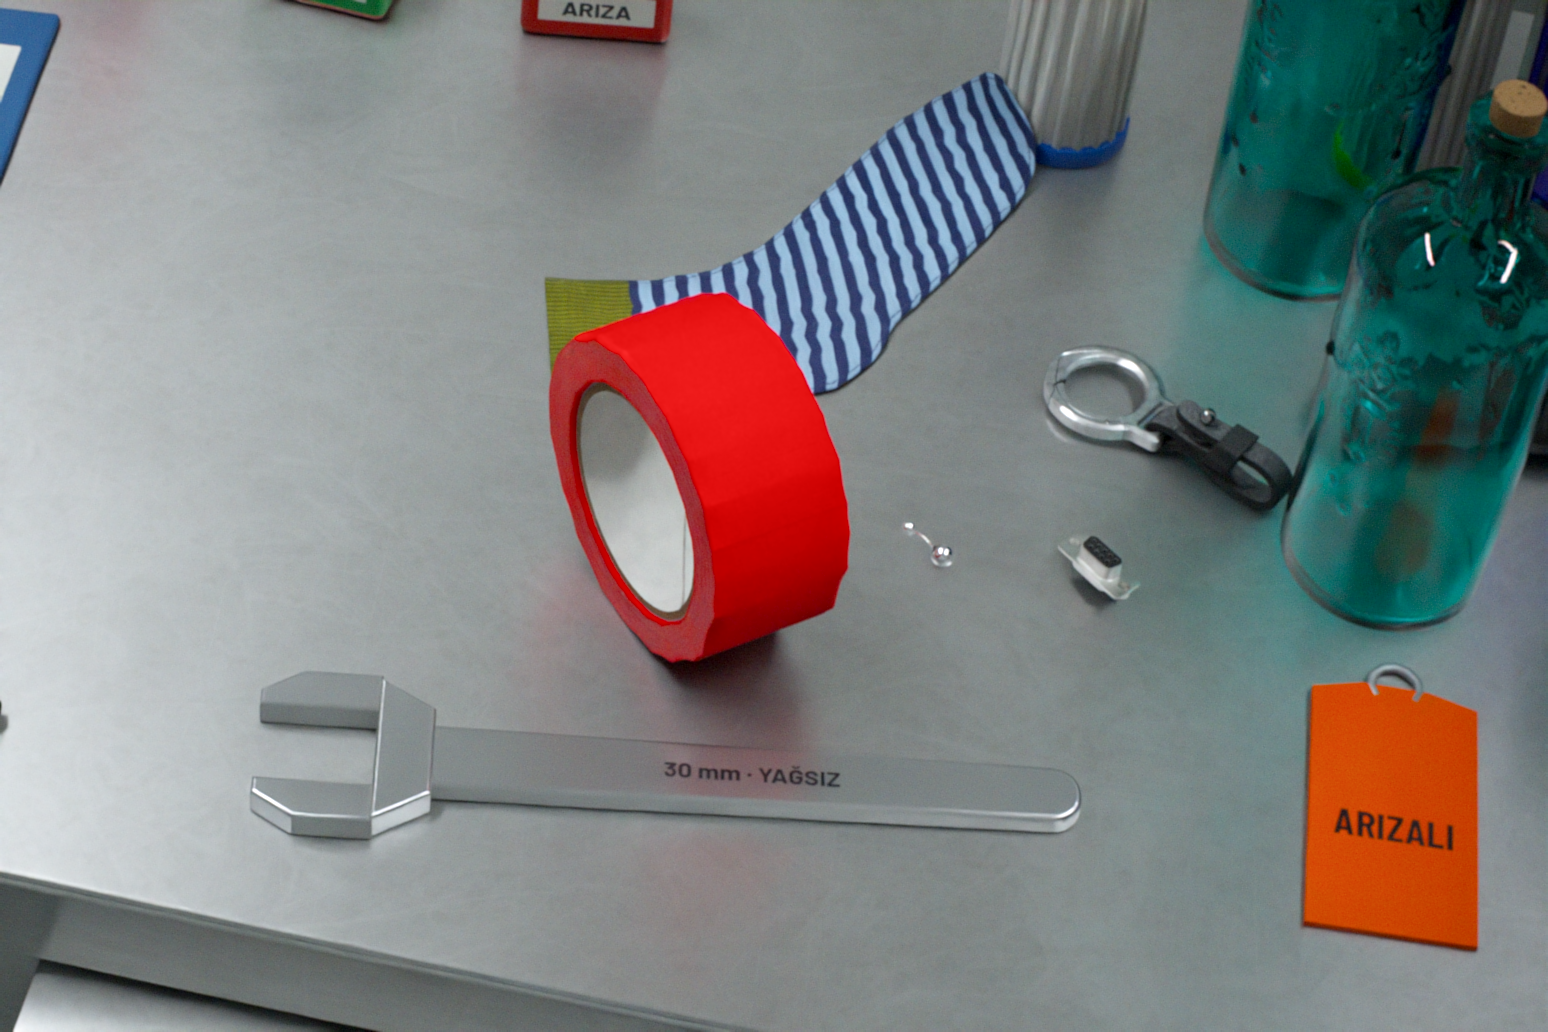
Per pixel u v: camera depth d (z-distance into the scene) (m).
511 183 1.401
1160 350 1.361
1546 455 1.337
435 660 1.242
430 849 1.190
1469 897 1.194
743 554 1.176
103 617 1.247
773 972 1.164
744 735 1.228
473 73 1.443
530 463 1.305
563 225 1.387
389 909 1.173
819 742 1.228
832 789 1.203
